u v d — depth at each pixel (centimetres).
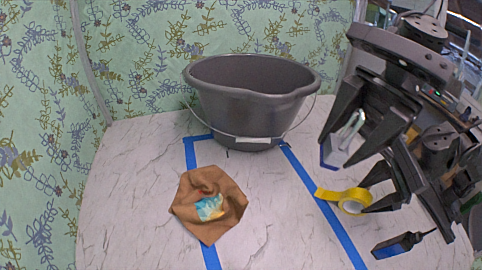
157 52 48.1
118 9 33.0
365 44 12.9
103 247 22.7
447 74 6.1
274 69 53.6
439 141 14.1
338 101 18.0
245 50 56.5
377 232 26.4
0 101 9.0
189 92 62.4
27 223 10.3
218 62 51.3
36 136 19.5
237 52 56.3
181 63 53.5
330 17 52.3
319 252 25.3
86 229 24.8
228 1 42.1
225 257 25.5
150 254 24.2
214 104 35.5
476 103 54.4
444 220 18.9
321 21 53.2
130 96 55.5
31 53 15.3
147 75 52.5
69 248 17.8
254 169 43.9
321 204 34.9
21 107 15.0
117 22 35.9
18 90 13.7
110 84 49.4
